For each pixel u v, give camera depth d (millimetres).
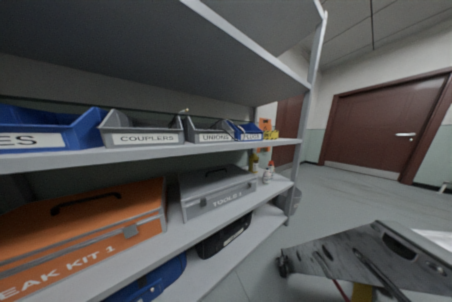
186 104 614
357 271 211
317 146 2202
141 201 331
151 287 342
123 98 464
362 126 1712
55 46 277
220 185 436
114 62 338
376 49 1470
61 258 210
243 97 654
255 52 294
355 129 1781
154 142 233
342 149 1942
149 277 342
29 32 238
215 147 282
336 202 1028
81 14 202
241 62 335
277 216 747
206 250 464
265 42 579
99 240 238
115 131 195
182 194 370
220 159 836
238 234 576
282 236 683
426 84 1258
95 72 393
